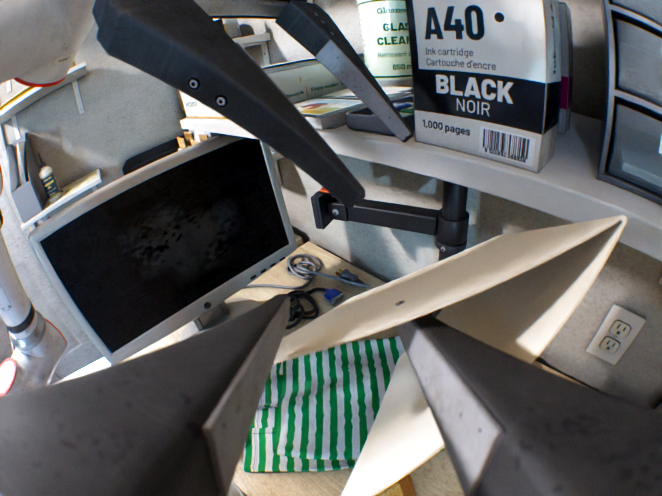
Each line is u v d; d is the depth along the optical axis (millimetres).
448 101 162
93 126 975
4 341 819
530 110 126
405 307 89
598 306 345
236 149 537
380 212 470
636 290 283
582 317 374
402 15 304
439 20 136
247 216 592
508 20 108
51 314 1051
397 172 545
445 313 212
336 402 456
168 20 72
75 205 363
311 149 96
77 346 1193
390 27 313
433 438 76
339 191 105
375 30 321
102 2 64
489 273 80
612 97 101
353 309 147
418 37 153
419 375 67
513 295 108
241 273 614
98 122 985
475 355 55
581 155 159
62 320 1107
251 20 613
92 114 951
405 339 84
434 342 64
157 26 68
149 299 490
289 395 478
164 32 70
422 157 185
